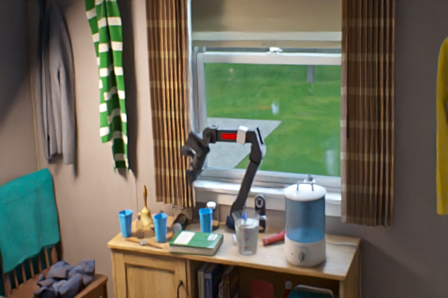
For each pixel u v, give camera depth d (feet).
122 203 12.277
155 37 11.078
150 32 11.151
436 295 10.377
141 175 12.017
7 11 11.858
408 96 10.009
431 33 9.730
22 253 11.926
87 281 11.825
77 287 11.540
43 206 12.386
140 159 11.967
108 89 11.541
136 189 12.106
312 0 10.380
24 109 12.396
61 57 11.713
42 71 11.958
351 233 10.721
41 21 11.827
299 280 11.143
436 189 10.093
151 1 11.018
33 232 12.104
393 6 9.576
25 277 12.006
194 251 10.355
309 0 10.397
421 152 10.081
